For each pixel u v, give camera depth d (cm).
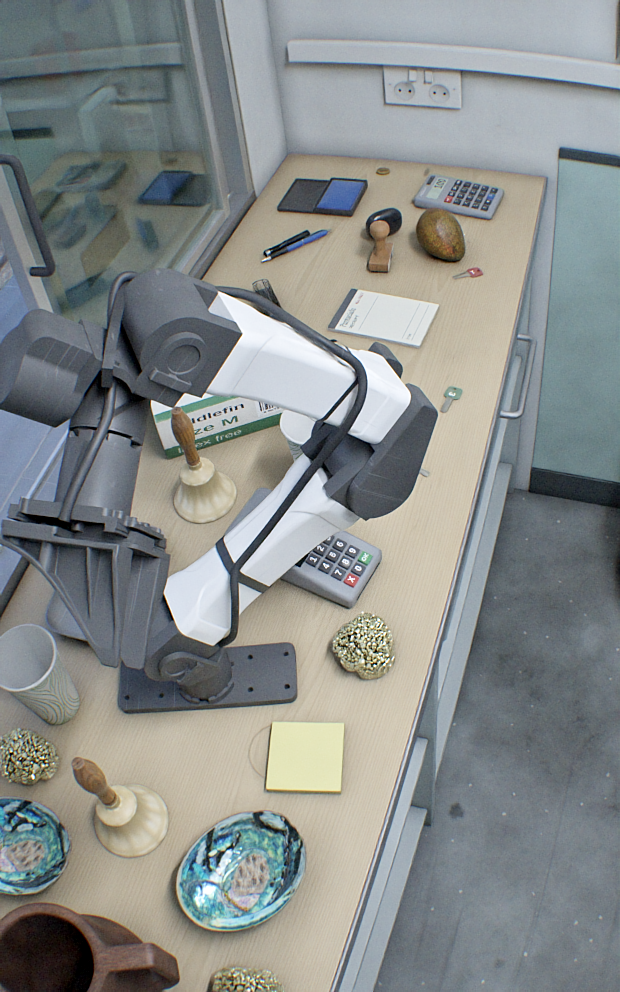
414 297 130.8
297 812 81.7
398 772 83.7
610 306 170.0
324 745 85.2
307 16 139.9
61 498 57.3
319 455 69.8
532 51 132.8
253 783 84.1
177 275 58.8
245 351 58.9
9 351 54.6
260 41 141.0
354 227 144.9
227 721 88.9
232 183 151.1
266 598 98.5
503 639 195.3
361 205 149.4
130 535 56.3
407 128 153.4
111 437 58.0
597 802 167.2
